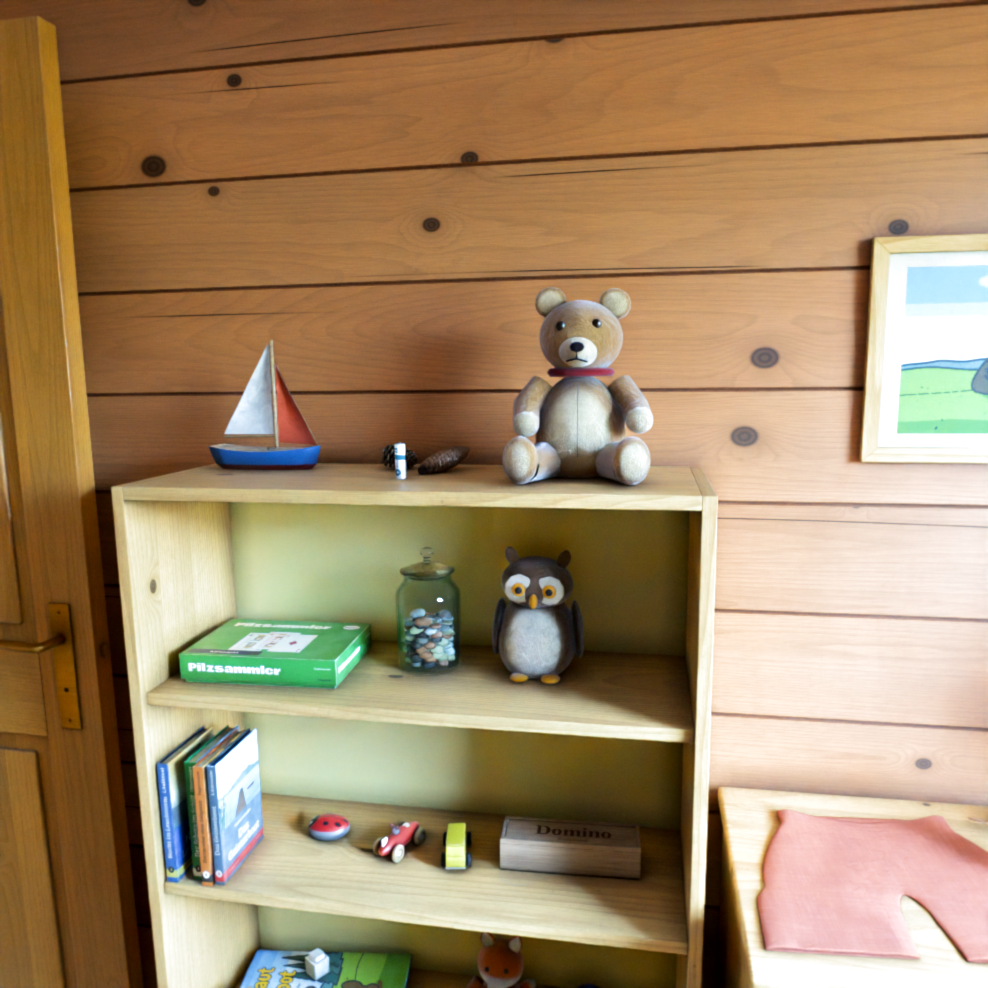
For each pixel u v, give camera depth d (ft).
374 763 4.599
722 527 4.108
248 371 4.445
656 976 4.487
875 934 3.101
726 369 3.984
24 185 3.993
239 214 4.314
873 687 4.095
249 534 4.516
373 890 3.851
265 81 4.176
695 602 3.416
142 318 4.512
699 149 3.851
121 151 4.380
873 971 2.930
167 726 3.943
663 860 4.057
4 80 3.926
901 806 4.032
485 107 3.997
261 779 4.753
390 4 4.002
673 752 4.264
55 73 3.966
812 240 3.820
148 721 3.790
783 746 4.227
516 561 3.862
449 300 4.181
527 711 3.517
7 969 4.863
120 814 4.571
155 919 3.917
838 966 2.959
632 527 4.116
